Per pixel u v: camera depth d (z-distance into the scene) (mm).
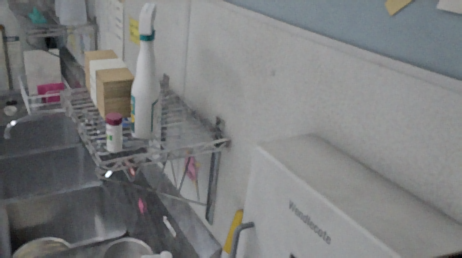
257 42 800
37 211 1676
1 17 2475
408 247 470
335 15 627
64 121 2292
